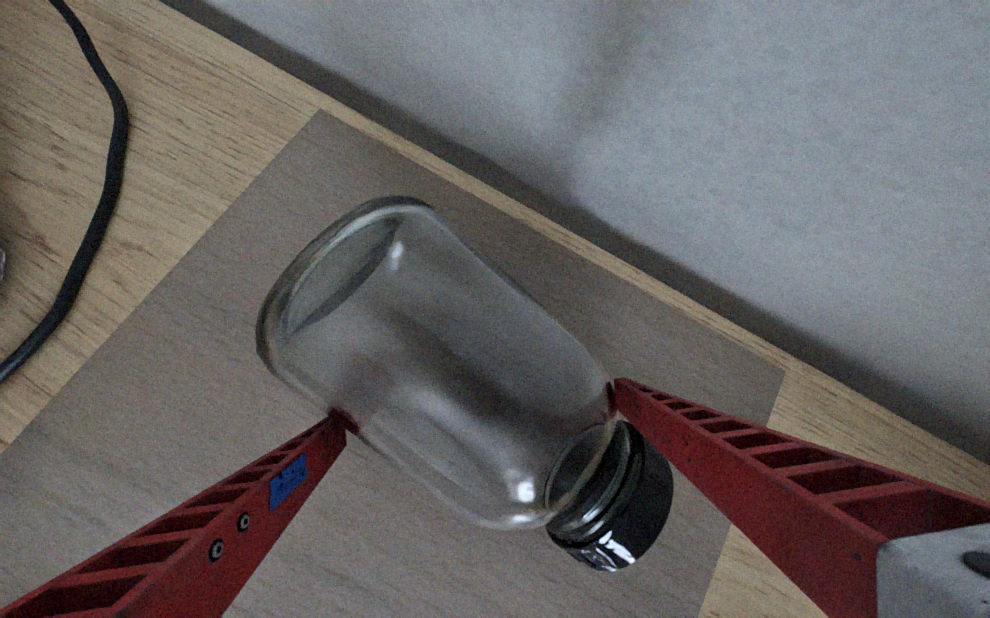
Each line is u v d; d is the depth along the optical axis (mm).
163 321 185
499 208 215
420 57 190
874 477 63
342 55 223
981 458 233
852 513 56
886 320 176
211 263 195
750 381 197
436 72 193
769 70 114
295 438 108
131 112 215
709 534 176
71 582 56
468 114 209
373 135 222
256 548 77
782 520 62
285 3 210
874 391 232
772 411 194
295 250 200
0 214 195
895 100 105
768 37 108
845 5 94
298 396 180
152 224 199
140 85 220
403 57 196
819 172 133
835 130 119
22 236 192
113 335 182
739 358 200
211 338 185
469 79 185
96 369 178
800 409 196
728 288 220
